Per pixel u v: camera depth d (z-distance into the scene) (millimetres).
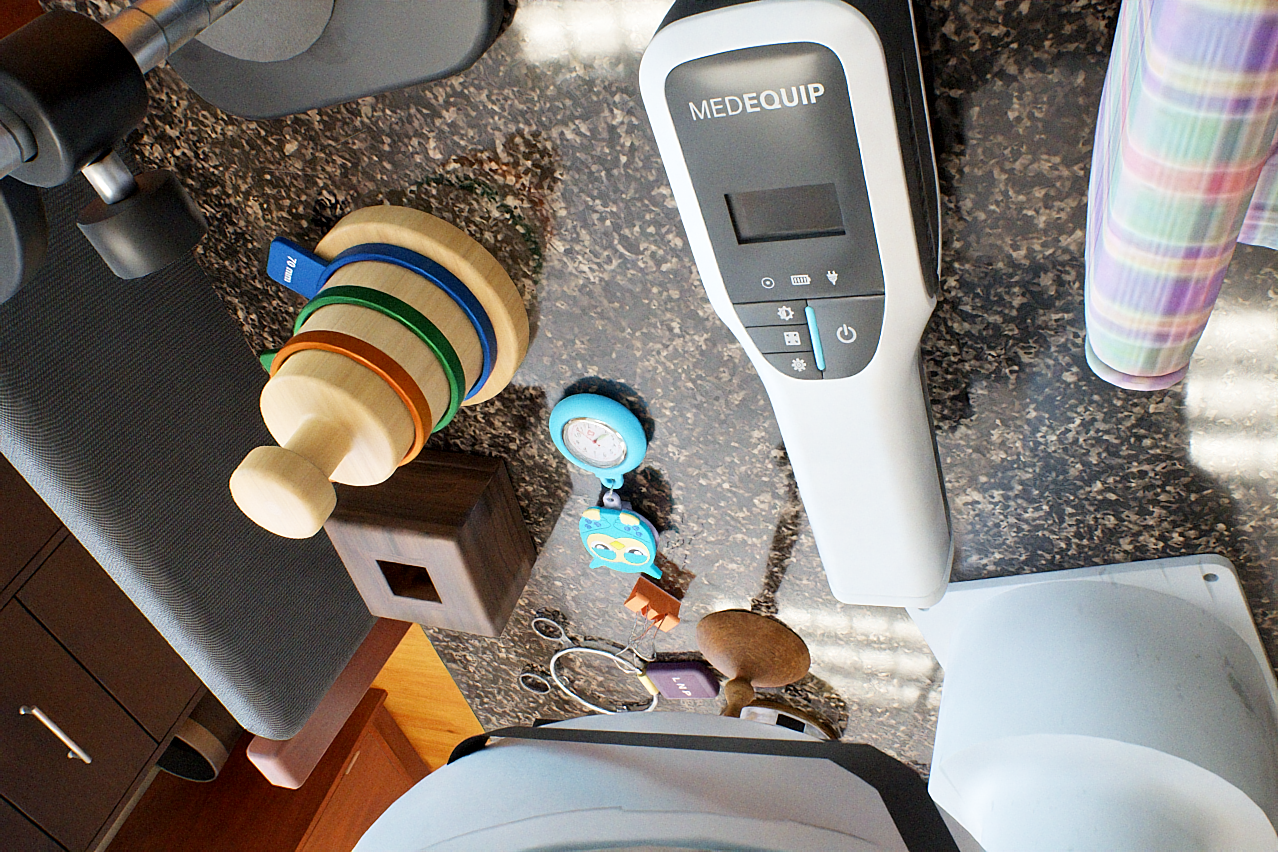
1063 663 396
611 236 382
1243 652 410
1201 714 378
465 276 400
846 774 104
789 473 438
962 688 425
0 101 196
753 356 324
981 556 436
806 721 557
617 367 427
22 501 1671
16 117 197
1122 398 361
